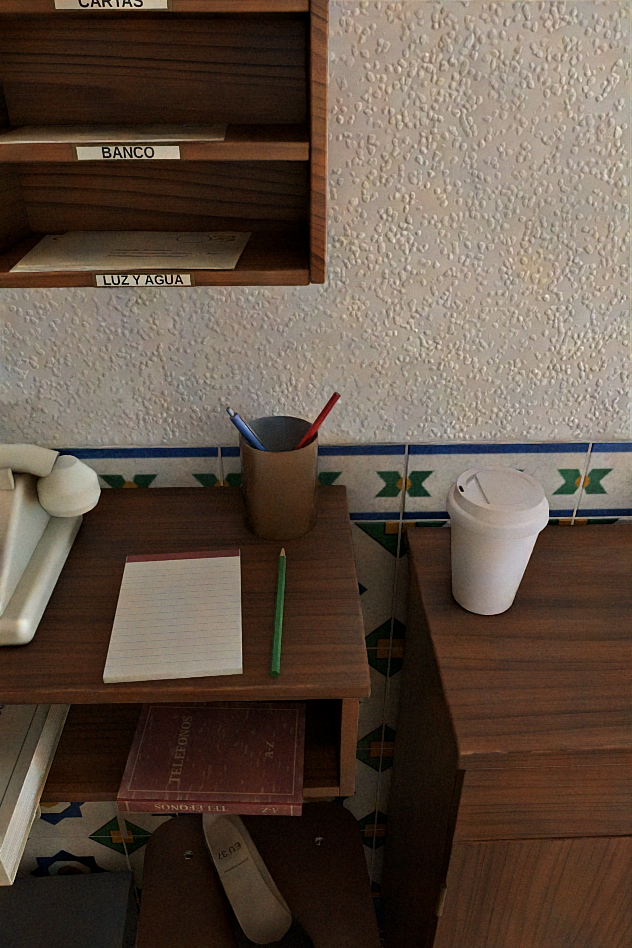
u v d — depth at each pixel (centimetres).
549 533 78.9
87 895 109.1
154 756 64.5
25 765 60.2
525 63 57.8
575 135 60.8
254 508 68.0
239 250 56.4
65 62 56.3
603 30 56.7
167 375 71.3
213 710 69.0
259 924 87.5
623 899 69.1
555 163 61.9
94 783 63.9
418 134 60.4
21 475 62.1
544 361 71.7
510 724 56.7
